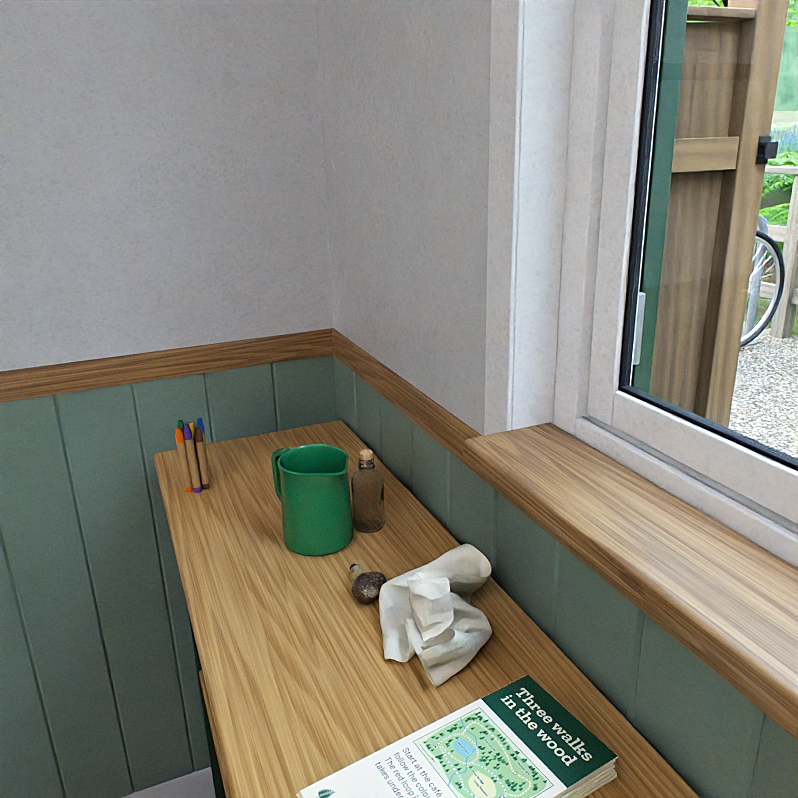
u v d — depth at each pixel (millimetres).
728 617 426
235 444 1117
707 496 543
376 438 1079
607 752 518
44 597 1153
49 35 934
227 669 641
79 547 1151
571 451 653
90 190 1007
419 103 782
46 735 1228
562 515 548
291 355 1194
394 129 854
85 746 1264
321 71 1068
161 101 1009
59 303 1035
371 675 629
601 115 598
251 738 567
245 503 934
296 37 1054
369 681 623
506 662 640
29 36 926
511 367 681
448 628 654
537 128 616
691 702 516
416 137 802
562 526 546
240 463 1051
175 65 1002
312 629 691
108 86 978
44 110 957
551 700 567
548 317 680
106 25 955
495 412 717
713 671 490
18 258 997
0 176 959
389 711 589
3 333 1018
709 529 520
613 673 599
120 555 1183
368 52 892
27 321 1026
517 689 579
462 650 594
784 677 378
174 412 1147
